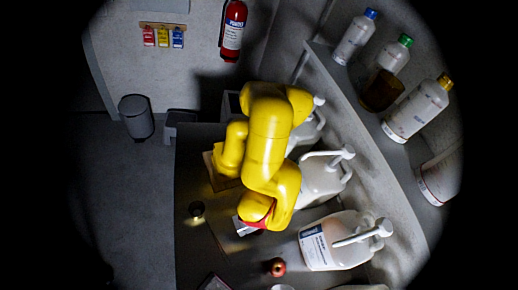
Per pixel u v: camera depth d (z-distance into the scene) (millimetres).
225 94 1546
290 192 333
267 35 1388
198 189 688
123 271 1078
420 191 315
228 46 1238
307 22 903
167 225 1345
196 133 833
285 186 329
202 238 594
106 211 1266
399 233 486
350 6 630
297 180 337
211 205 666
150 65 1377
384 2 494
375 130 387
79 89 1822
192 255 556
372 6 540
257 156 322
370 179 595
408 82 462
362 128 390
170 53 1339
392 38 492
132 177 1475
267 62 1430
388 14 490
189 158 752
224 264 565
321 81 828
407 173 334
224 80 1659
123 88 1478
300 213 737
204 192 687
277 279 575
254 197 386
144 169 1545
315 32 820
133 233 1242
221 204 678
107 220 1233
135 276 1086
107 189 1359
